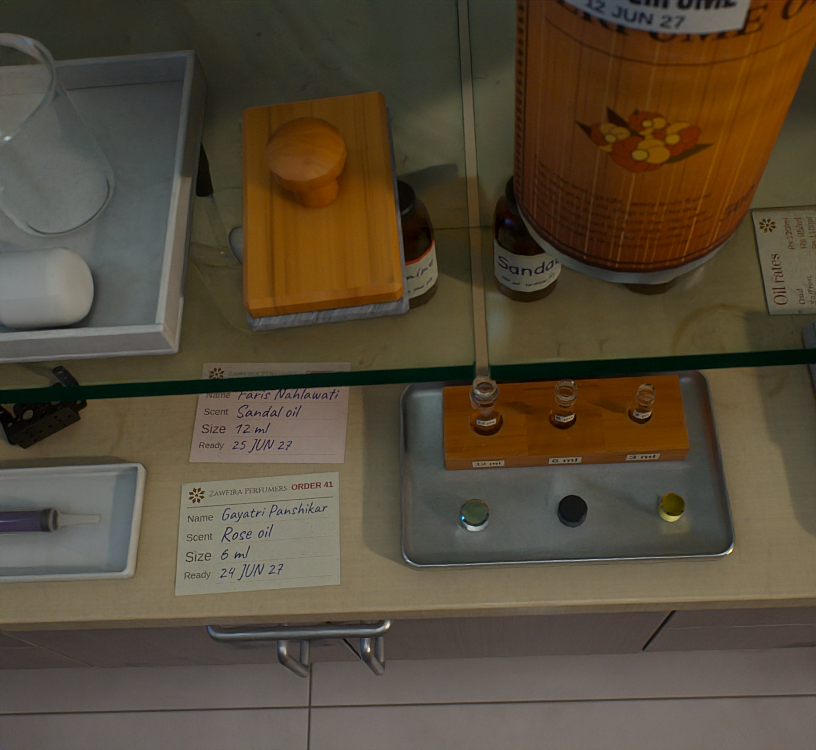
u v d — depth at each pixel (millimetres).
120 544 600
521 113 279
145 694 1058
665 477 586
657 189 265
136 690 1061
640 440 576
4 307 311
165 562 595
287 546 592
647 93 232
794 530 566
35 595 594
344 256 316
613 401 589
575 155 265
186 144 347
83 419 646
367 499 601
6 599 595
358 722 1023
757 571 558
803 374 610
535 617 788
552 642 901
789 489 578
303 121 309
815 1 217
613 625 825
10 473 623
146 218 347
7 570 600
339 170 309
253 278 316
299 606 575
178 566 593
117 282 336
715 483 581
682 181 262
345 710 1030
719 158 256
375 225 320
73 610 587
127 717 1049
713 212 282
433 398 626
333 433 623
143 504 614
